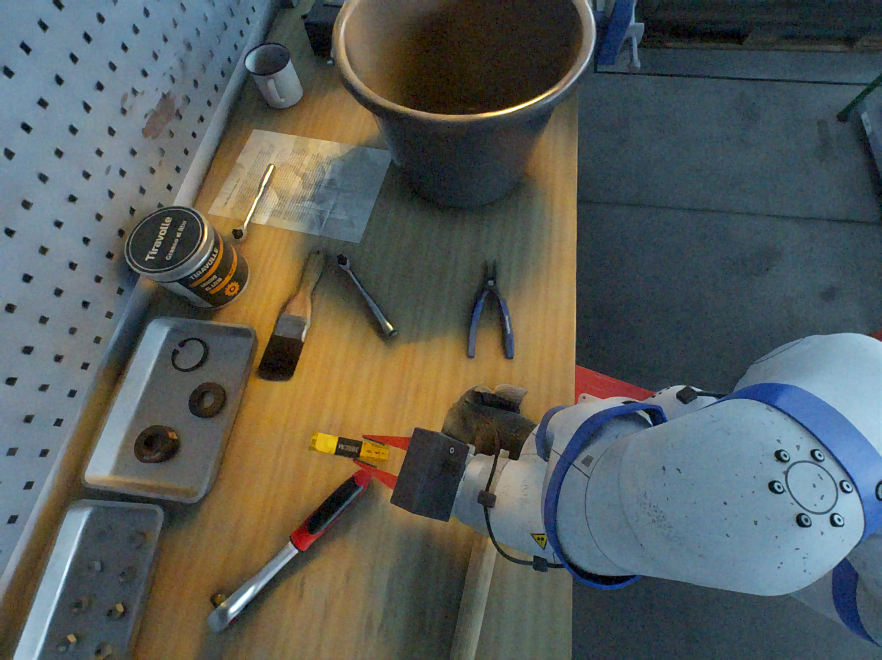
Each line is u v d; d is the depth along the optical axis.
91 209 0.526
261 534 0.525
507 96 0.720
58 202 0.485
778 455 0.159
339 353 0.613
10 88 0.426
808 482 0.155
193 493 0.537
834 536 0.151
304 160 0.759
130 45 0.556
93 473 0.539
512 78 0.690
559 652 0.464
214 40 0.713
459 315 0.627
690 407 0.375
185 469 0.558
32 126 0.450
